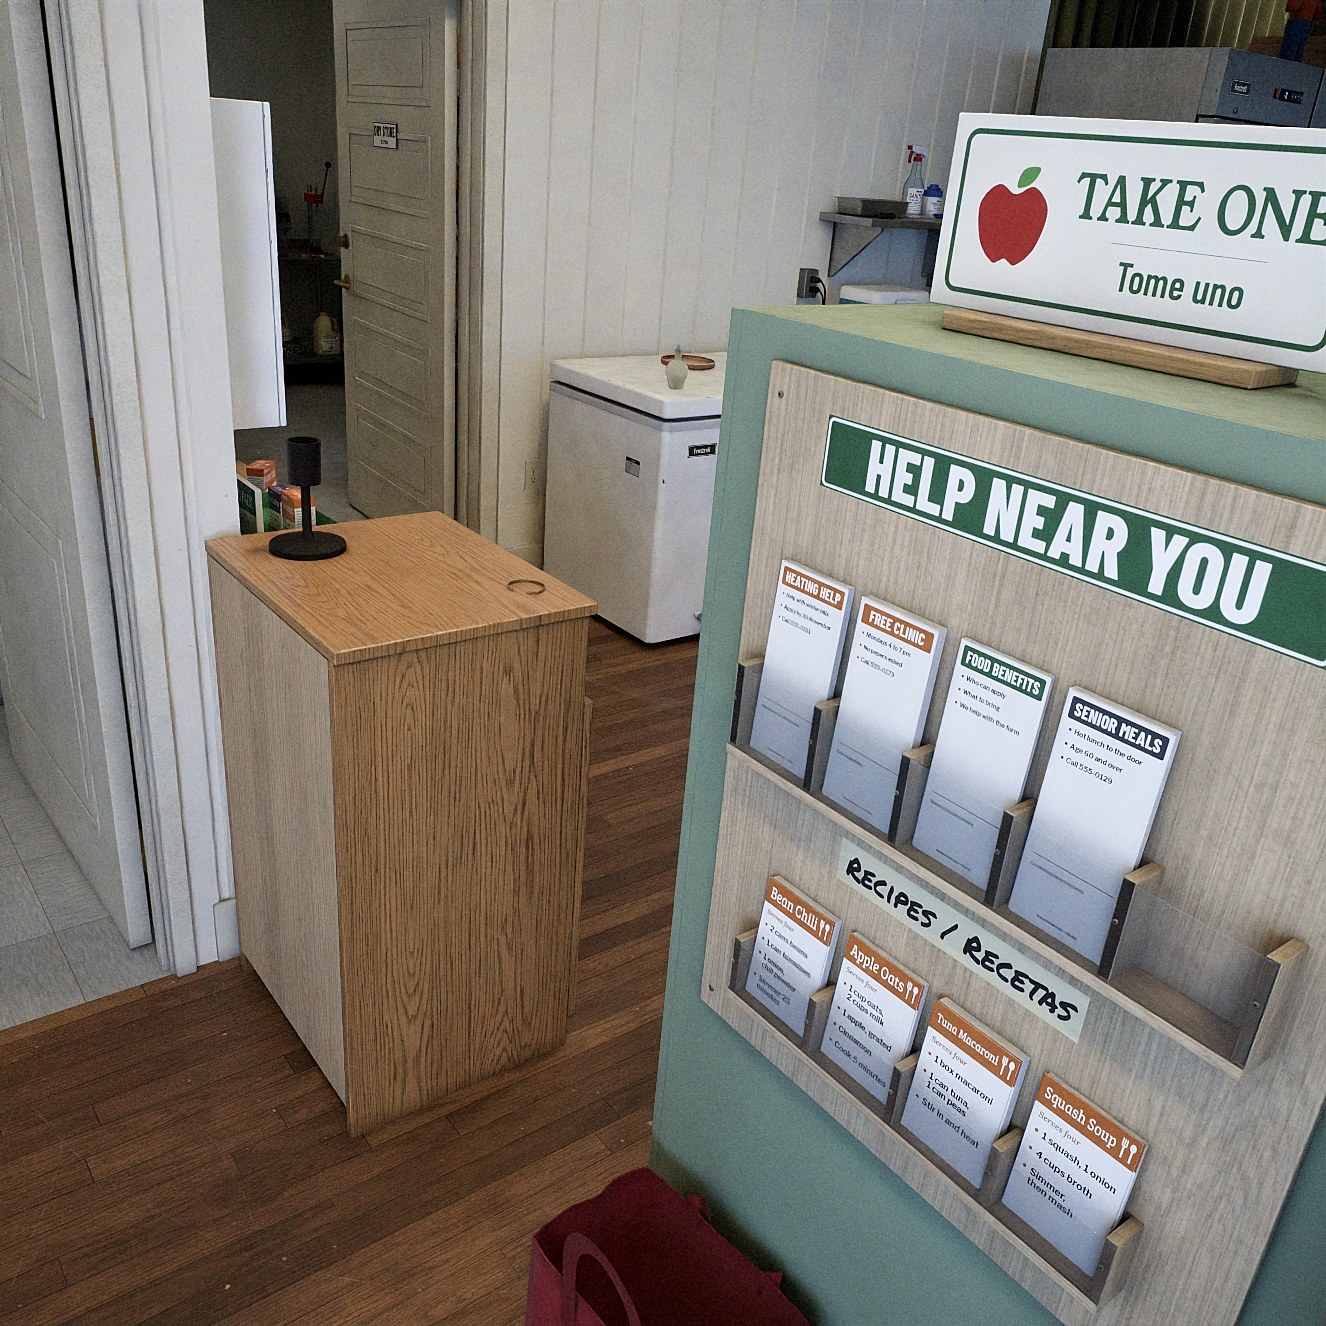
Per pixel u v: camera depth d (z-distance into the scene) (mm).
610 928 2649
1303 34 5700
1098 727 949
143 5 1768
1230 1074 881
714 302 4743
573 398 4141
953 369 1026
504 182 4018
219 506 2102
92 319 1886
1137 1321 1050
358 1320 1739
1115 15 8214
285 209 7515
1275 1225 928
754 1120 1486
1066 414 947
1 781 3010
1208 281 1027
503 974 2124
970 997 1135
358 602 1846
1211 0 8812
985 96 5237
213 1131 2038
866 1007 1234
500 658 1858
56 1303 1726
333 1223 1888
